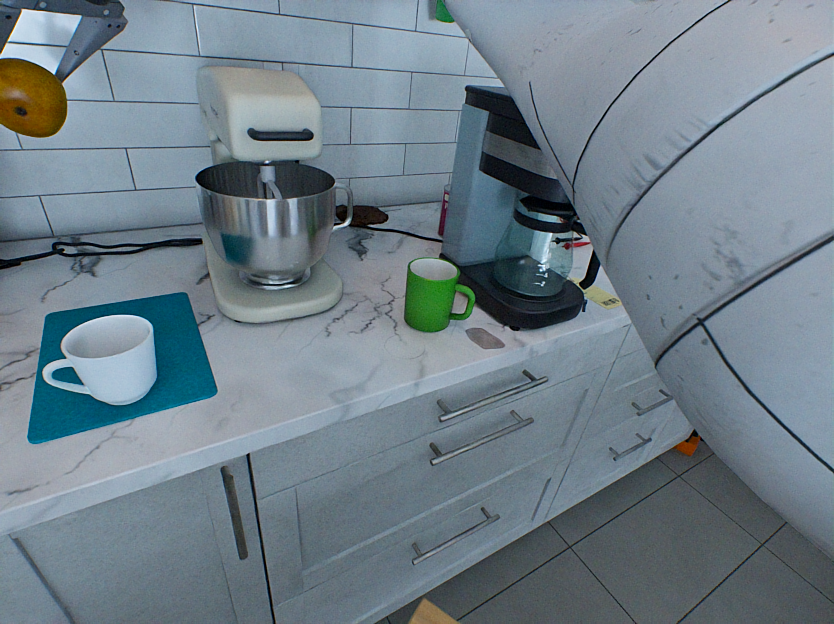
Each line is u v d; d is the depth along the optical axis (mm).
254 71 581
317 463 654
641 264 106
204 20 790
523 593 1273
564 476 1230
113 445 466
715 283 87
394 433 714
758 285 80
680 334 97
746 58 87
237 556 670
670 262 97
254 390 555
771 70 83
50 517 423
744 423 88
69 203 827
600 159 115
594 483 1430
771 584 1372
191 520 594
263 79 567
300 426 533
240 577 702
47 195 806
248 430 501
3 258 760
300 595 827
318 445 634
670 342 101
